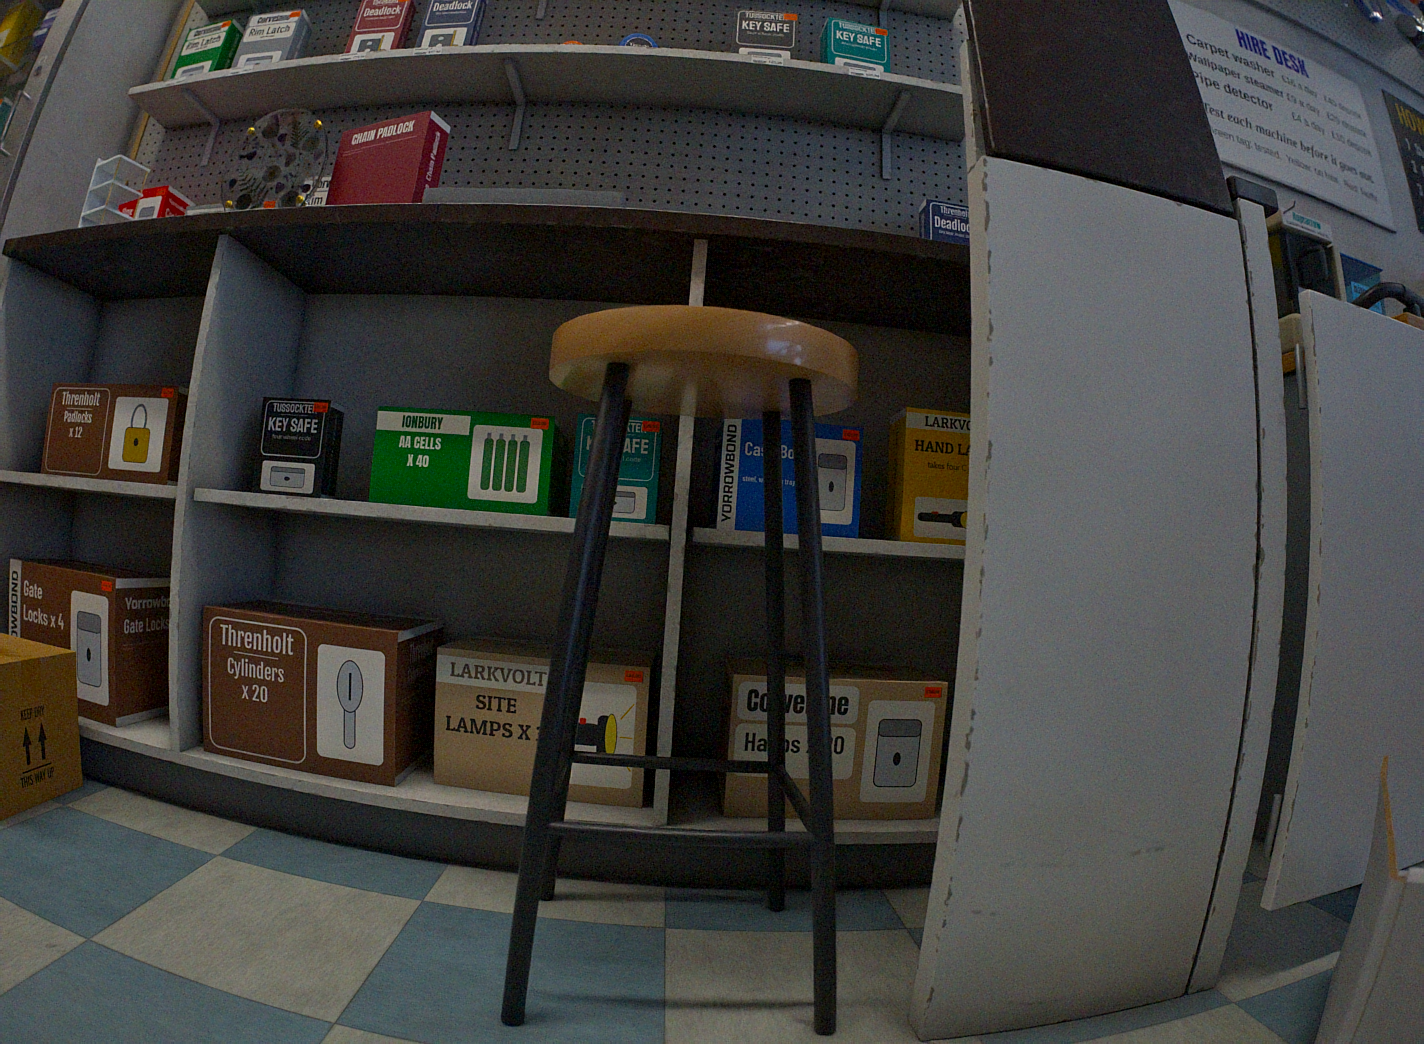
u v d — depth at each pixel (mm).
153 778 965
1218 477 660
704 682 1289
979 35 697
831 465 1099
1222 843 644
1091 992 621
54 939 500
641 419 1096
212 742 969
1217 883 635
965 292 1128
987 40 696
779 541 903
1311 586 648
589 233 1019
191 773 970
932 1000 613
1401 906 257
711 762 912
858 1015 665
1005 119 675
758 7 1395
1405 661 638
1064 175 671
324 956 658
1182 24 1472
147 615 1063
